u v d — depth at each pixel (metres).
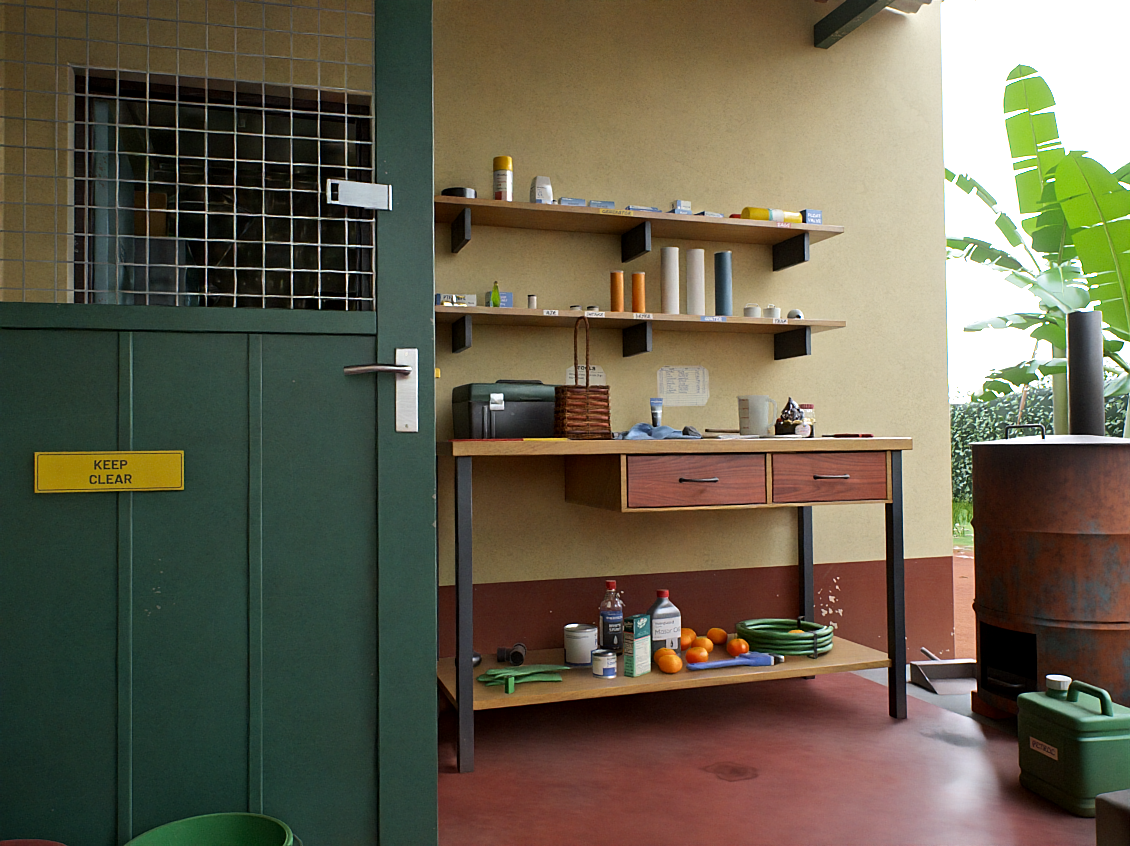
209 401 1.637
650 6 3.303
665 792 2.290
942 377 3.665
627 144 3.259
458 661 2.446
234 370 1.649
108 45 2.736
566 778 2.393
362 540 1.696
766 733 2.746
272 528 1.658
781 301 3.440
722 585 3.330
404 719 1.691
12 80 2.653
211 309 1.627
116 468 1.581
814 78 3.513
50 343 1.576
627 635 2.715
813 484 2.804
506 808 2.199
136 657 1.596
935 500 3.637
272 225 6.606
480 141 3.089
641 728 2.806
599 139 3.226
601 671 2.698
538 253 3.143
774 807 2.189
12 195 2.645
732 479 2.716
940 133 3.694
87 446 1.586
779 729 2.783
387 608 1.688
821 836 2.026
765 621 3.191
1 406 1.555
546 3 3.177
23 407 1.563
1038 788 2.236
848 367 3.526
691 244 3.328
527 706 3.054
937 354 3.660
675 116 3.322
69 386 1.581
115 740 1.584
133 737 1.591
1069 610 2.580
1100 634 2.551
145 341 1.613
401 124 1.719
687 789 2.309
